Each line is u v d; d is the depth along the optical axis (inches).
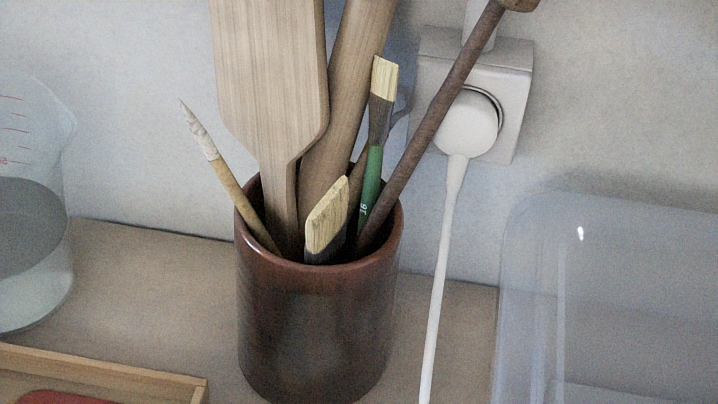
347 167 22.38
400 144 25.07
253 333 22.84
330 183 22.24
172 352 25.23
